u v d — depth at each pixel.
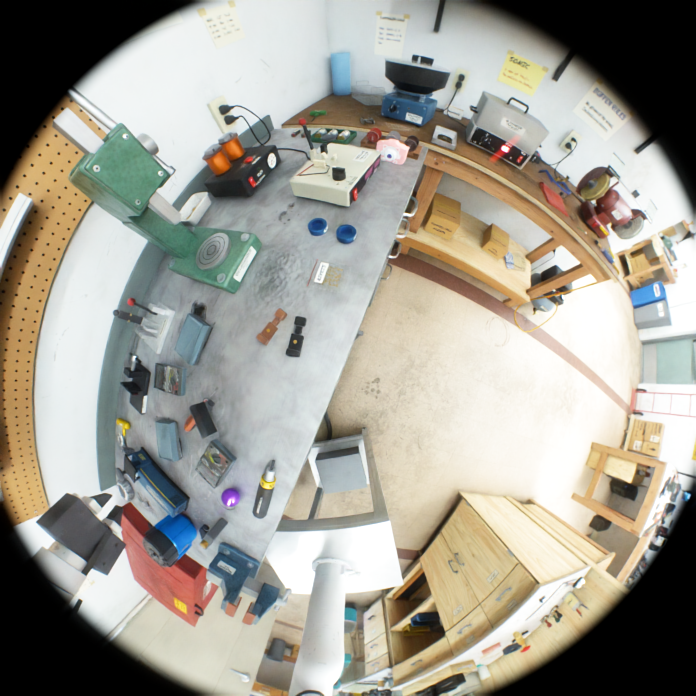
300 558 0.334
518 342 1.172
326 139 0.337
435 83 0.225
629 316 1.076
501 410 1.120
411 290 1.256
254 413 0.316
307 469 1.141
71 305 0.166
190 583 0.217
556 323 1.167
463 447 1.106
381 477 1.113
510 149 0.319
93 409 0.254
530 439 1.065
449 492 1.064
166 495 0.257
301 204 0.367
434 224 0.939
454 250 1.002
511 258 0.950
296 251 0.350
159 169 0.111
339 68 0.330
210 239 0.304
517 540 0.478
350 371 1.209
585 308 1.159
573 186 0.375
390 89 0.435
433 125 0.416
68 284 0.146
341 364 0.320
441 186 0.964
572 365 1.106
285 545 0.342
